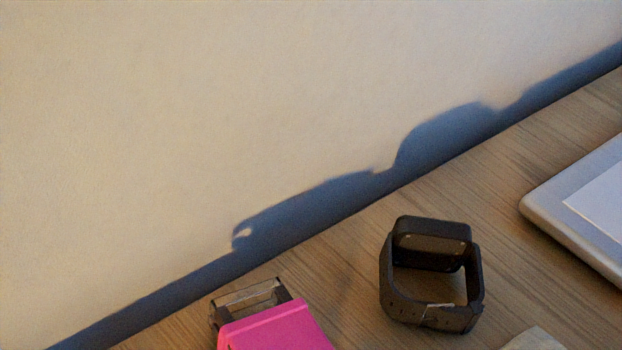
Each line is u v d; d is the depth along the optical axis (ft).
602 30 2.429
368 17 1.498
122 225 1.358
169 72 1.212
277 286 1.483
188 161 1.379
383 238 1.752
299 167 1.656
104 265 1.391
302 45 1.407
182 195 1.427
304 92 1.500
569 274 1.761
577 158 2.100
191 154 1.373
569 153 2.111
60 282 1.334
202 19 1.192
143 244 1.434
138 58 1.149
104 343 1.542
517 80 2.197
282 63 1.397
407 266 1.689
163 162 1.333
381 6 1.507
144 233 1.416
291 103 1.492
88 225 1.296
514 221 1.866
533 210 1.825
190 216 1.485
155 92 1.217
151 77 1.191
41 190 1.173
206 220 1.531
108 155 1.228
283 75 1.421
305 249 1.688
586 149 2.138
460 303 1.643
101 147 1.207
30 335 1.364
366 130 1.762
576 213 1.819
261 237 1.723
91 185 1.243
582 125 2.224
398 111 1.814
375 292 1.628
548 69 2.311
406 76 1.741
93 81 1.115
